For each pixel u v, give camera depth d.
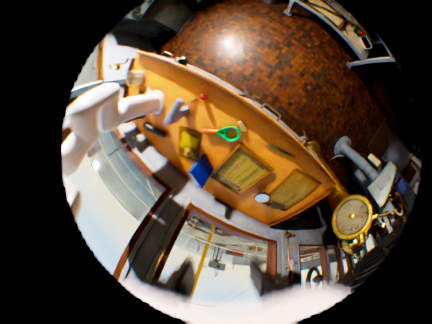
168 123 0.315
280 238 0.739
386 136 0.787
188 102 0.373
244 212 0.689
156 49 0.723
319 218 1.402
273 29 0.634
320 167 0.401
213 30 0.700
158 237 0.262
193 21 0.587
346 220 0.396
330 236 1.130
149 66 0.285
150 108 0.325
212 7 0.449
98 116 0.104
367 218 0.252
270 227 0.771
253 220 0.716
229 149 0.452
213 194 0.629
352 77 0.671
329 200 1.547
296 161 0.434
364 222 0.259
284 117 1.174
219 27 0.675
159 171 0.473
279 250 0.622
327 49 0.602
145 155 0.451
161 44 0.751
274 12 0.463
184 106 0.361
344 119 0.997
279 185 0.511
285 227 0.884
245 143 0.429
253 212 0.674
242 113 0.372
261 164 0.456
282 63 0.863
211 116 0.392
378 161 0.491
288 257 0.563
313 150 1.196
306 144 0.430
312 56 0.725
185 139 0.453
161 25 0.376
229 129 0.409
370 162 0.622
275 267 0.459
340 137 1.129
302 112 1.102
